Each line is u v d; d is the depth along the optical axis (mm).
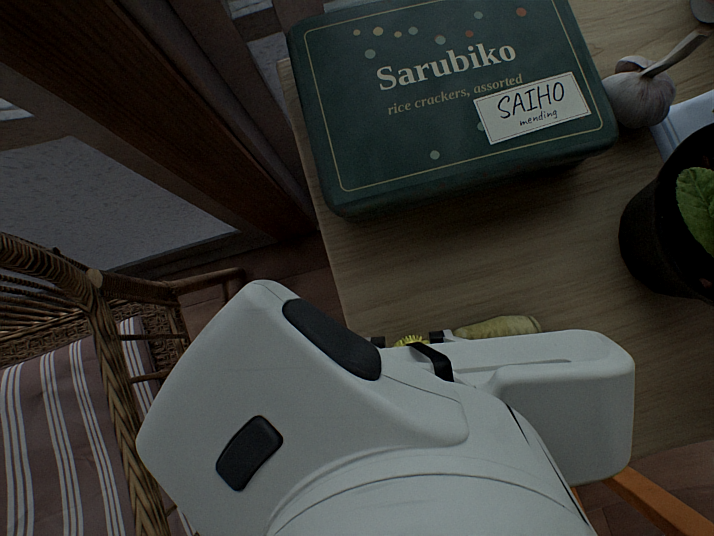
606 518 921
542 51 271
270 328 102
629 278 305
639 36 330
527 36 273
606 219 311
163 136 449
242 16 392
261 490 101
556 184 316
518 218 314
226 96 475
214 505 105
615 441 160
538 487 86
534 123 264
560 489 92
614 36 330
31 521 586
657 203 233
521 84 269
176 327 655
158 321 658
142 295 581
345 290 313
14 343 663
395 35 277
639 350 298
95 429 597
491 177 266
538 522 75
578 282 306
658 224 231
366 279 313
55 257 403
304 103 274
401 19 278
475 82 270
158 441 110
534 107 266
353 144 268
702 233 230
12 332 664
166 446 109
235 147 523
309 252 1031
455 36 275
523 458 96
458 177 263
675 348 297
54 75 318
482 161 263
